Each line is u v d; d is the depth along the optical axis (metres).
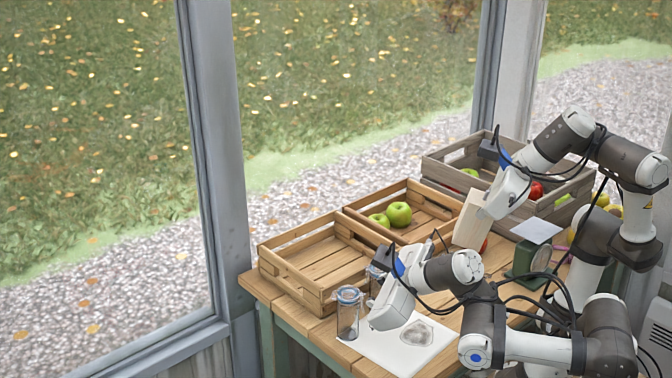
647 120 4.525
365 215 1.909
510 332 1.113
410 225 1.897
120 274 3.010
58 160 3.927
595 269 1.386
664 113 4.631
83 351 2.565
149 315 2.751
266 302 1.627
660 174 1.153
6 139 4.112
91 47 5.348
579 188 1.851
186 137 4.241
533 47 2.105
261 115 4.554
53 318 2.743
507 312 1.215
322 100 4.843
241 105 4.687
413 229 1.883
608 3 7.226
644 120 4.526
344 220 1.784
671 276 1.965
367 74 5.308
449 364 1.412
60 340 2.623
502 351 1.083
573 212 1.881
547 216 1.781
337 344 1.471
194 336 1.739
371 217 1.832
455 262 1.170
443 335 1.493
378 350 1.452
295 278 1.570
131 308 2.793
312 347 1.616
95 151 4.043
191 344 1.715
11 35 5.487
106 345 2.593
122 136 4.219
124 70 5.100
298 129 4.372
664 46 6.037
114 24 5.898
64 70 4.985
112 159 3.897
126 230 3.344
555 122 1.209
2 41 5.337
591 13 6.928
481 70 2.235
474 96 2.311
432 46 5.868
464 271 1.158
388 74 5.245
